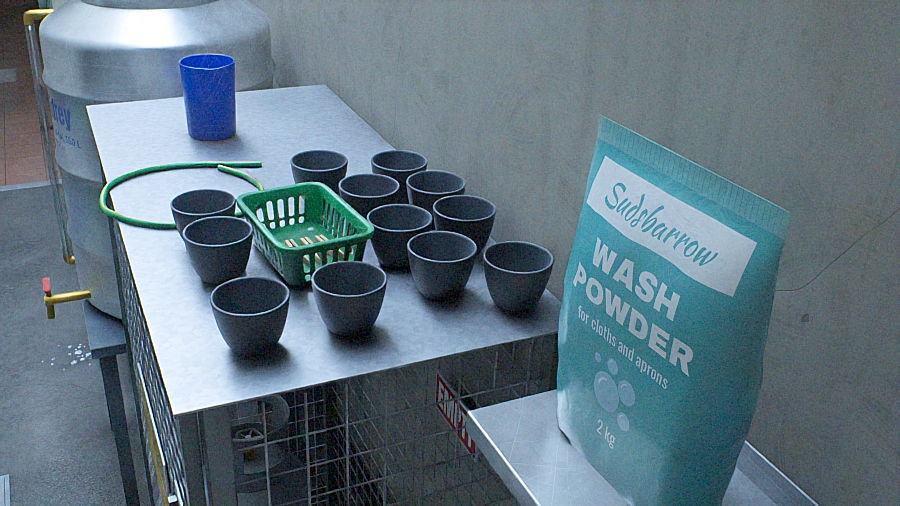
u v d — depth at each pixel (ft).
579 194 3.609
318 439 8.641
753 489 2.856
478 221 4.031
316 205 4.334
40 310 11.282
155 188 4.739
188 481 3.415
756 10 2.564
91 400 9.688
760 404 2.813
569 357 2.934
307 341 3.491
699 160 2.902
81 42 6.245
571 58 3.504
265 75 6.995
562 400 3.035
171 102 6.035
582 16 3.387
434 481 5.614
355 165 5.155
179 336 3.479
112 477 8.624
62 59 6.375
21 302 11.432
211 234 3.945
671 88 2.974
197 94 5.253
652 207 2.531
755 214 2.250
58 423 9.309
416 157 4.747
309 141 5.473
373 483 7.092
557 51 3.590
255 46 6.784
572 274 2.879
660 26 2.974
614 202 2.663
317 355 3.407
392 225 4.164
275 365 3.335
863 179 2.312
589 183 2.805
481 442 3.083
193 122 5.358
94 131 5.474
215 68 5.495
